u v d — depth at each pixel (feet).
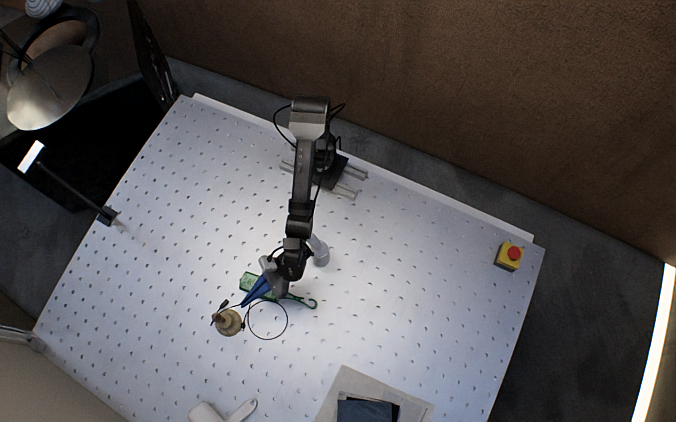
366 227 4.284
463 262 4.144
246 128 4.728
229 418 3.490
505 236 4.245
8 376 2.705
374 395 3.669
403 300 4.005
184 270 4.105
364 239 4.237
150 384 3.704
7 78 4.795
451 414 3.592
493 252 4.181
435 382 3.709
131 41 4.933
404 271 4.113
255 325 3.948
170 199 4.398
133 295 3.998
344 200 4.395
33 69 4.768
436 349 3.825
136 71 4.731
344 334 3.885
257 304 3.987
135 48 4.901
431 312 3.998
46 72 4.738
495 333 3.873
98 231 4.254
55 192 5.890
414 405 3.630
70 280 4.040
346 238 4.241
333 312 3.963
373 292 4.036
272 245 4.211
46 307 3.918
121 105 5.099
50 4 4.950
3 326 3.322
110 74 4.728
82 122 4.990
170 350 3.801
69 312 3.908
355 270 4.118
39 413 2.513
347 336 3.877
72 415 2.862
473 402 3.629
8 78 4.793
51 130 4.809
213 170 4.528
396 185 4.460
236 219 4.314
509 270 4.064
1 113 4.562
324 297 4.017
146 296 3.997
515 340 3.842
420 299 4.008
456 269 4.118
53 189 5.806
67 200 6.213
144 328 3.874
